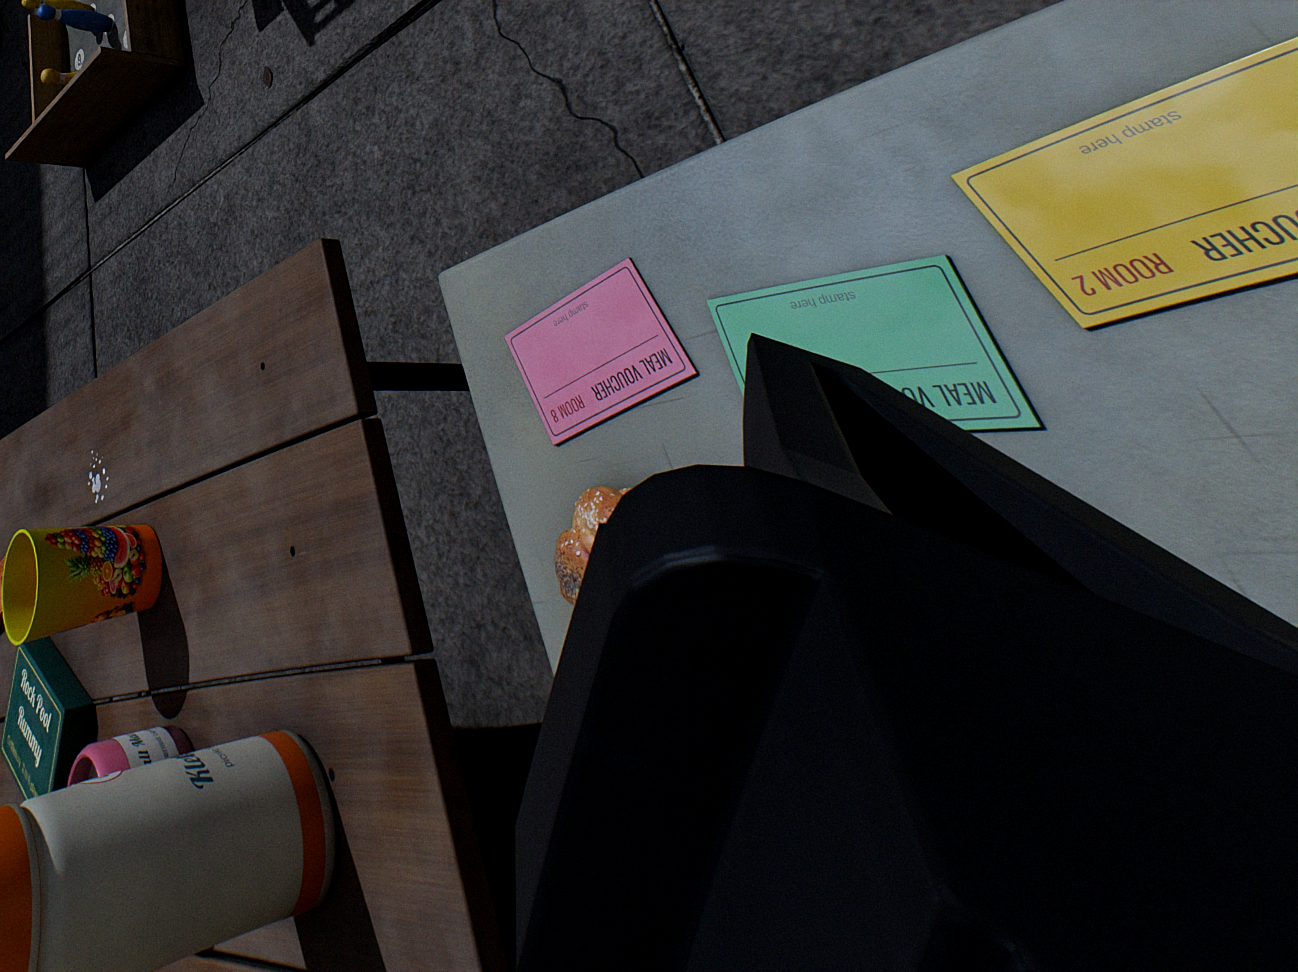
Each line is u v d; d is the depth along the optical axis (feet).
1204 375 1.283
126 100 8.768
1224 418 1.269
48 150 9.427
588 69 4.896
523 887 0.183
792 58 4.113
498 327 2.084
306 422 2.564
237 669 2.656
